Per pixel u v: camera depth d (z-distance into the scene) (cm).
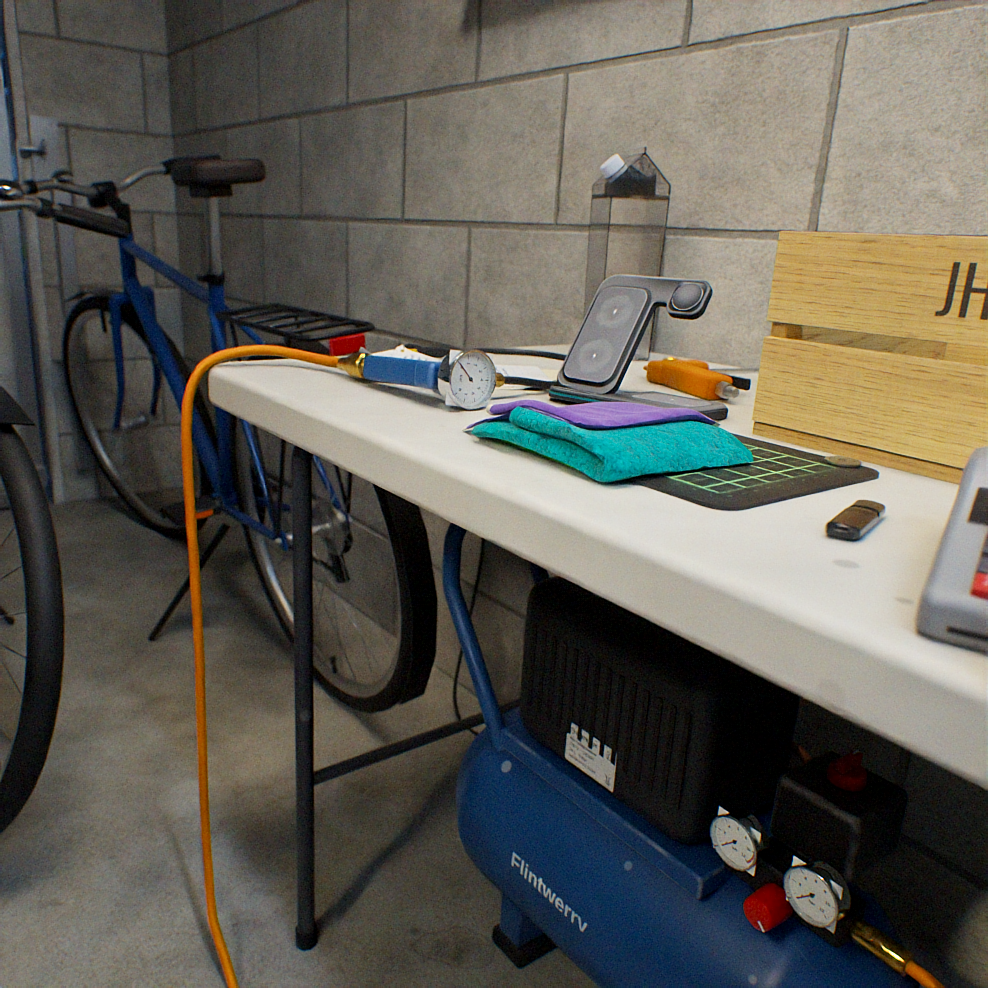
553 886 90.9
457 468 57.5
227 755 150.8
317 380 86.7
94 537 249.2
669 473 56.9
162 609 205.5
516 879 96.0
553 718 92.3
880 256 60.5
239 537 254.2
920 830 101.3
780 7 100.9
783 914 72.7
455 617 105.4
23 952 109.5
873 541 46.5
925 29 88.7
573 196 131.9
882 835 74.9
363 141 177.9
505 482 54.3
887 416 61.7
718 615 41.0
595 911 86.3
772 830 78.8
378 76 170.2
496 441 64.8
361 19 172.2
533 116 136.5
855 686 35.8
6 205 133.6
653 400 75.7
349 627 200.4
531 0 133.3
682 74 113.0
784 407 68.2
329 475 212.0
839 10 95.4
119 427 236.2
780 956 74.2
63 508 272.5
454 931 115.4
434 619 134.5
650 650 80.3
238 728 158.9
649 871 84.3
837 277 63.2
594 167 127.6
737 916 77.9
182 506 173.9
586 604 88.1
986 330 55.7
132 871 123.5
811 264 64.7
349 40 176.8
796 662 37.9
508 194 143.9
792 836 77.1
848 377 63.6
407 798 141.5
